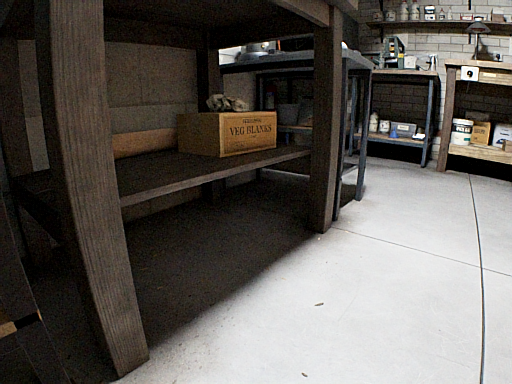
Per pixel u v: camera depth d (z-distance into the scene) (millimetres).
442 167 1922
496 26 1642
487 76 1510
